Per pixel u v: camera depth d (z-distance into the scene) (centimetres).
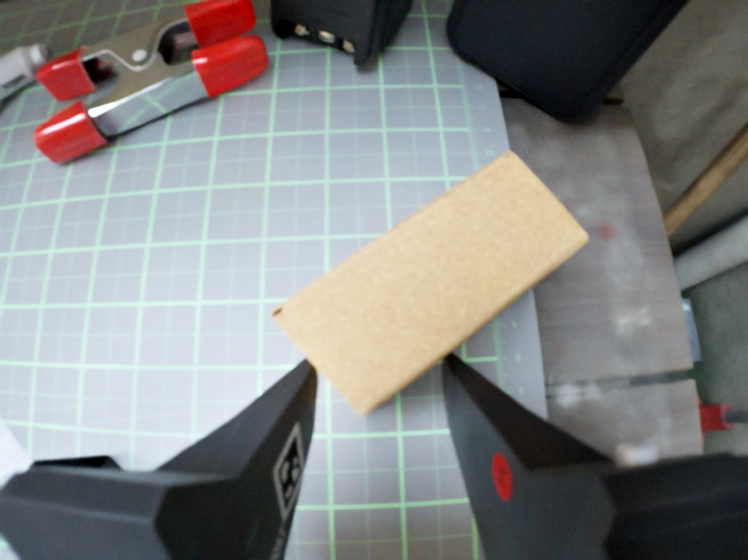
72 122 16.4
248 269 17.0
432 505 14.5
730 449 72.4
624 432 15.5
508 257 9.7
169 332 16.2
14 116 19.4
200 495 5.6
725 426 60.9
